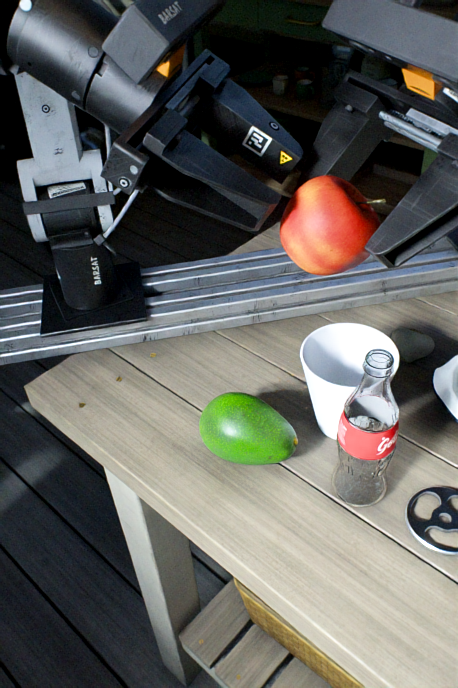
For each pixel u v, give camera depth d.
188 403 0.696
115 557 1.428
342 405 0.581
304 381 0.709
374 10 0.353
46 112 0.638
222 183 0.353
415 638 0.484
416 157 2.425
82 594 1.364
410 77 0.374
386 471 0.605
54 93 0.633
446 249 0.866
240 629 1.038
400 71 2.291
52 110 0.639
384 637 0.485
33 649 1.279
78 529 1.490
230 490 0.599
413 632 0.487
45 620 1.324
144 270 0.826
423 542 0.540
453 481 0.592
